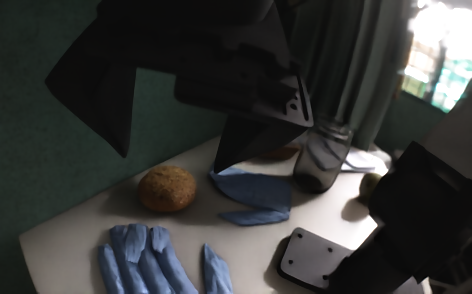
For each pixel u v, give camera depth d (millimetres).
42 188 127
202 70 52
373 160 500
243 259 168
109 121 83
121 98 93
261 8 59
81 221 152
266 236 200
